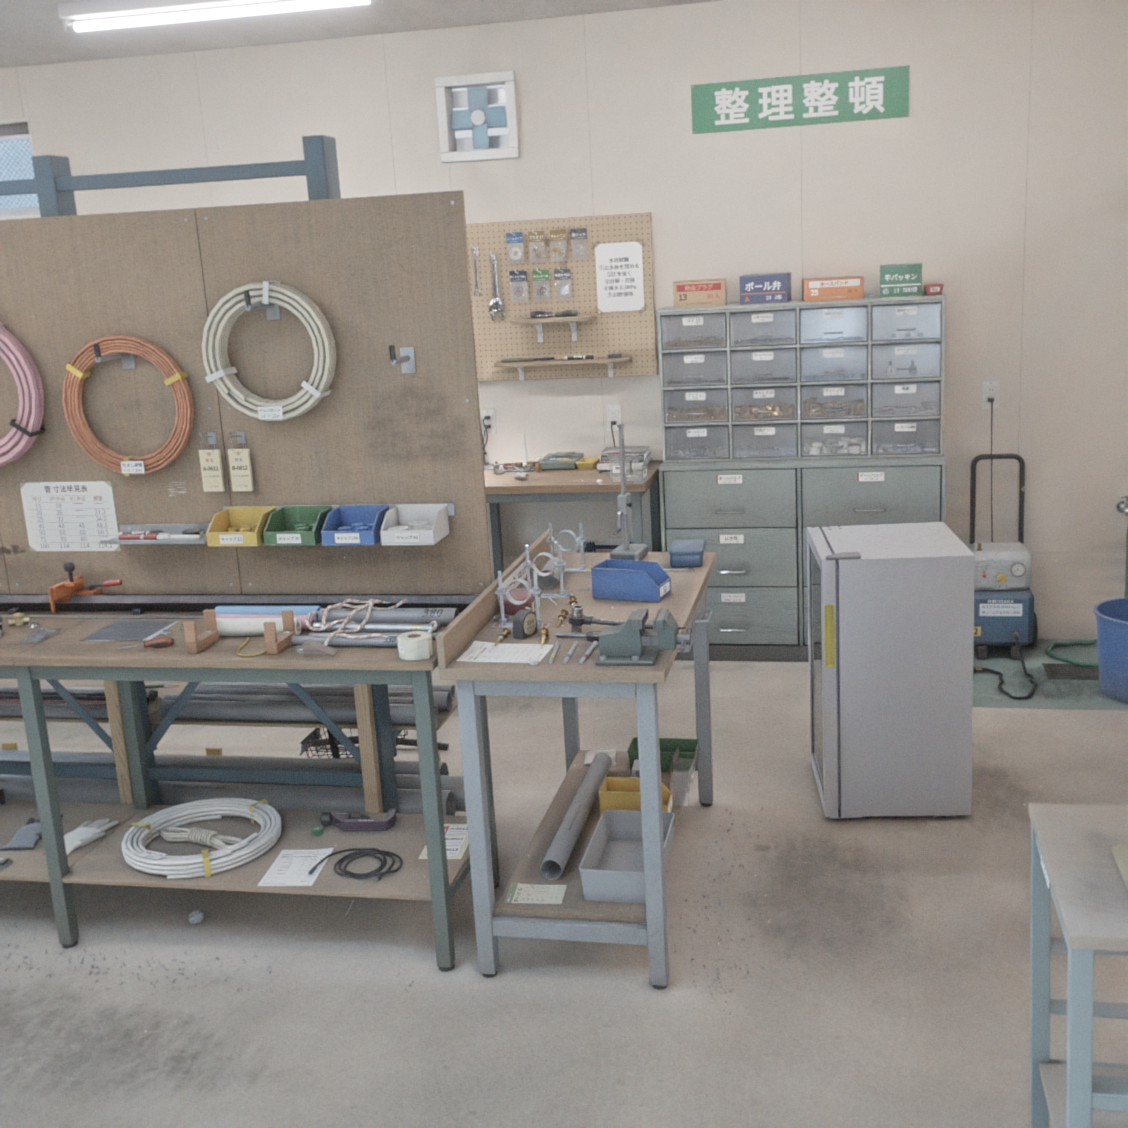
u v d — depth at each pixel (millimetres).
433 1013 3232
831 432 5541
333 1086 2973
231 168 3619
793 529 5592
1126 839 2105
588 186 5777
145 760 4018
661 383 5650
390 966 3457
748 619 5731
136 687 3969
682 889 3774
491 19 5608
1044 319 5518
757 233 5675
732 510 5627
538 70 5702
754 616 5722
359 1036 3156
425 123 5860
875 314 5498
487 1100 2891
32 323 3784
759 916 3601
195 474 3793
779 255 5678
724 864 3910
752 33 5485
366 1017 3232
